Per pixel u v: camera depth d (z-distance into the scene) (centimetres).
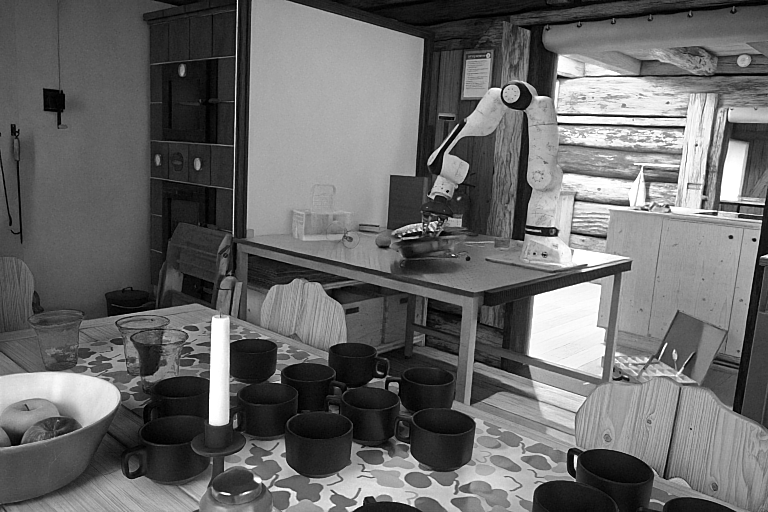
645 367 346.9
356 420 90.6
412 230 297.5
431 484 83.4
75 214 362.1
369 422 90.2
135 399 104.7
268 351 112.7
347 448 82.5
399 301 374.0
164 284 293.2
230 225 326.9
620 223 413.5
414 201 321.5
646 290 405.7
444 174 259.9
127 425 95.4
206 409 93.0
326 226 278.4
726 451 87.4
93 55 355.9
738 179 833.5
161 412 90.3
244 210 267.6
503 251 277.5
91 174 365.2
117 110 370.5
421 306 390.6
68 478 75.7
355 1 416.6
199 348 132.4
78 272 368.5
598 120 624.6
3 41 322.6
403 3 392.7
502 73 346.6
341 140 308.6
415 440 85.9
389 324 370.5
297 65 281.6
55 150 348.9
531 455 93.3
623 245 413.3
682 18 279.5
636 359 379.8
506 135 347.7
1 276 165.4
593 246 638.3
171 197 358.4
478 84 356.1
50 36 338.2
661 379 93.5
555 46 324.5
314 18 284.6
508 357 323.9
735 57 541.5
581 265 247.5
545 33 323.8
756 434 85.2
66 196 357.0
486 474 86.9
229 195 325.3
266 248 255.5
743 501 85.6
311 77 288.6
